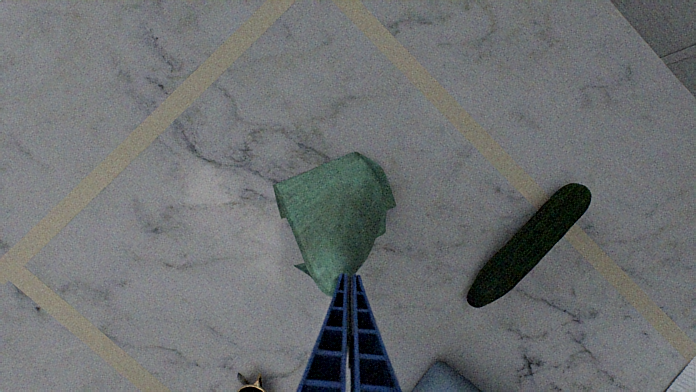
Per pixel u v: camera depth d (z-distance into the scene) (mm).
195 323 350
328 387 94
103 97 330
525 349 374
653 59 362
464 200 359
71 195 334
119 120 333
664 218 374
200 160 340
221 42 334
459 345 369
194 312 349
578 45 356
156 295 345
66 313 341
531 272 369
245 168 343
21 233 334
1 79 324
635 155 367
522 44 352
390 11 342
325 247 190
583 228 369
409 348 366
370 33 342
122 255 341
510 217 363
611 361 381
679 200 374
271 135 342
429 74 348
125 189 337
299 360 359
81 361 345
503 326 371
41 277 337
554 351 376
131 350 347
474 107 353
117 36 328
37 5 322
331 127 346
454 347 369
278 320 355
